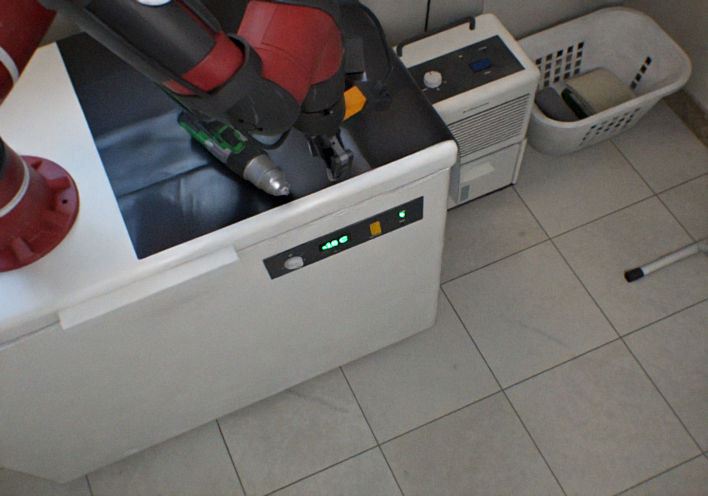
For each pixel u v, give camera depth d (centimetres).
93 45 121.7
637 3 205.0
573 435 167.6
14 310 98.8
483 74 154.6
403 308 158.7
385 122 109.6
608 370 174.3
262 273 116.3
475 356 178.3
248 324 131.6
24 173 98.2
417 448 168.6
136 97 115.5
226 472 169.0
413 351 180.0
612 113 181.6
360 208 111.0
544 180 201.3
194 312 118.4
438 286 157.2
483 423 170.3
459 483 164.2
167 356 129.1
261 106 64.8
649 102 184.4
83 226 104.5
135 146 110.8
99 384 127.5
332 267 125.3
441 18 183.8
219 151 103.7
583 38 202.4
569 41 201.1
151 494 167.7
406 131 108.3
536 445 167.1
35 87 118.1
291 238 110.2
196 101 63.0
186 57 58.8
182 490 167.7
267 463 169.3
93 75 118.4
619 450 165.3
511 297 185.1
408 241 129.0
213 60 60.2
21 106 116.4
